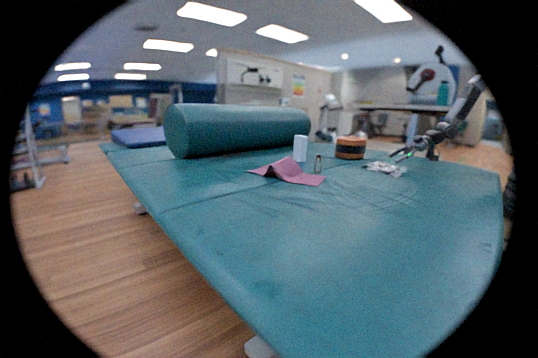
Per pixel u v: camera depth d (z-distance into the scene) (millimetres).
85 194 1885
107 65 6821
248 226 359
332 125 4358
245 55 2778
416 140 695
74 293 775
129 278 898
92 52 5079
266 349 541
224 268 263
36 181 2002
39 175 2545
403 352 151
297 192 517
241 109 956
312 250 297
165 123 897
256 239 323
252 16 3760
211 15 3648
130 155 992
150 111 4166
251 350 539
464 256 269
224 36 4873
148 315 720
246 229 350
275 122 1059
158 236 1243
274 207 432
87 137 7099
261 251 295
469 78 5468
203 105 857
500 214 398
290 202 457
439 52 1392
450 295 206
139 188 552
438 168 781
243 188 549
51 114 8758
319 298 217
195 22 3955
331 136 3612
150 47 5381
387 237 325
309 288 231
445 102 1205
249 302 216
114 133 1435
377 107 1462
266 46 5711
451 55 4787
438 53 1393
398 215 397
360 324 185
